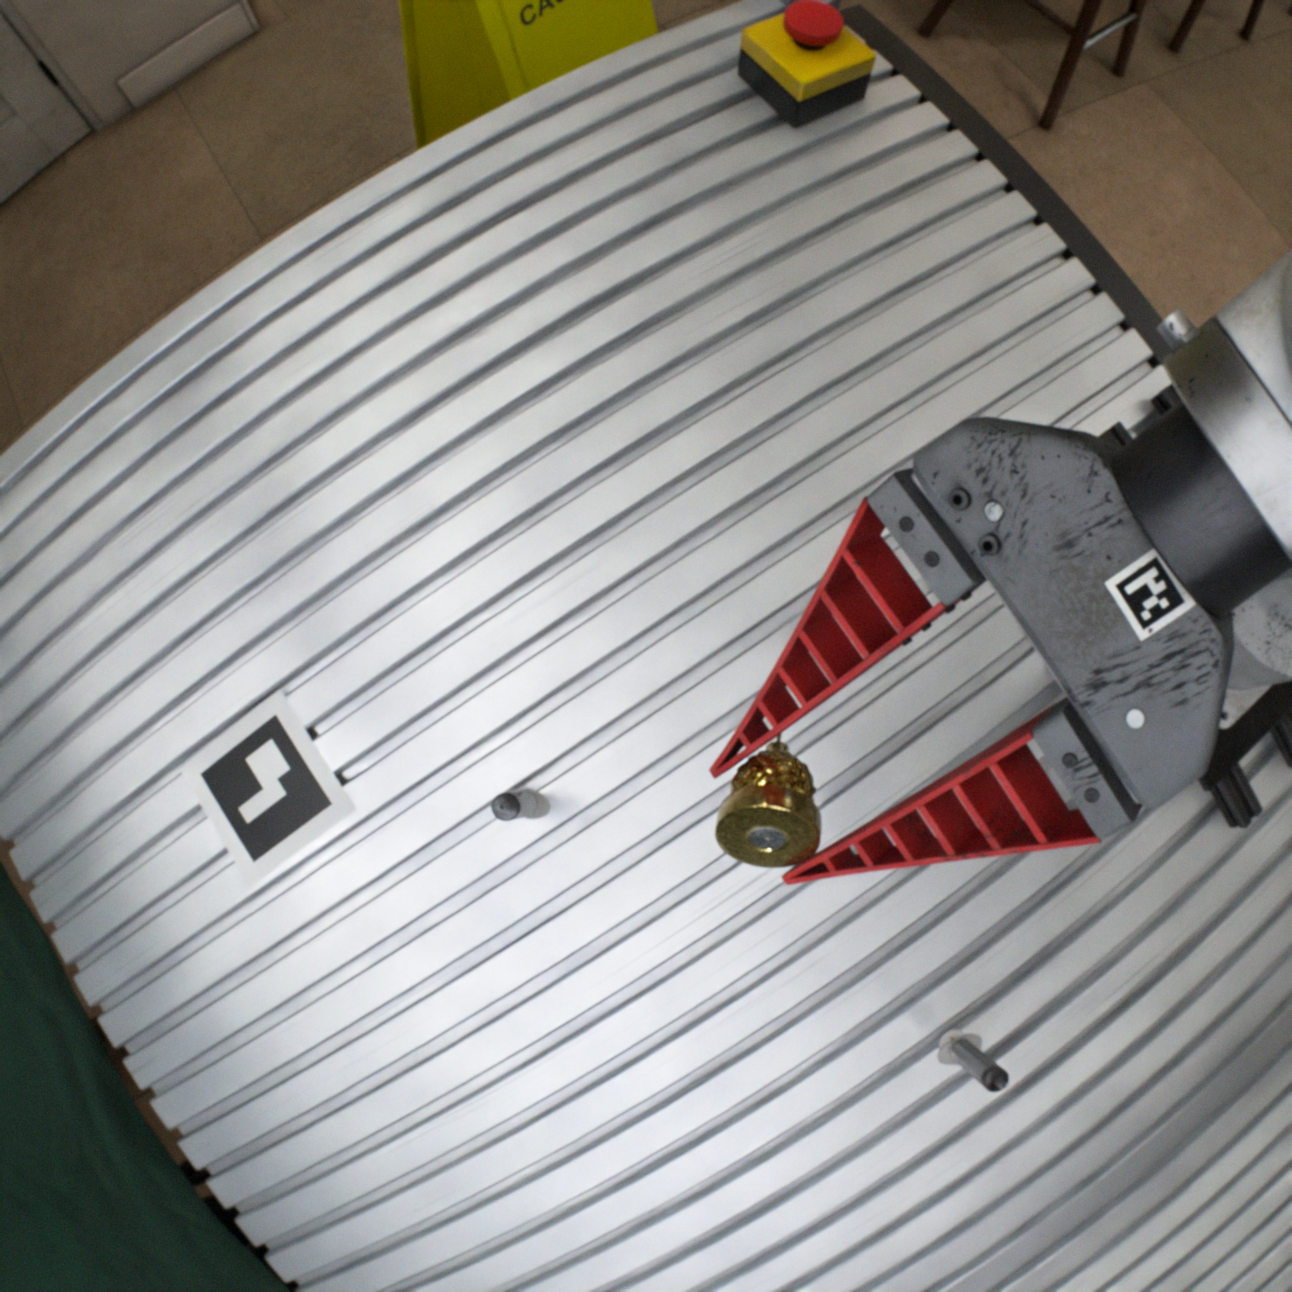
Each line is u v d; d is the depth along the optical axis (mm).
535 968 523
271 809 533
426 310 587
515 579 551
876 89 600
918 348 571
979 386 568
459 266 578
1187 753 230
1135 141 1589
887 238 582
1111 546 230
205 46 1571
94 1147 436
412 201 586
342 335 572
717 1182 513
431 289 576
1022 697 543
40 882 537
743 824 333
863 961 535
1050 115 1544
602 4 961
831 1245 499
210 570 554
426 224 583
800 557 553
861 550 293
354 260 585
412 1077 513
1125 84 1613
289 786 535
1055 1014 518
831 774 537
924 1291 504
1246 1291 483
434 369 569
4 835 529
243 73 1610
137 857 541
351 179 1563
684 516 556
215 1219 494
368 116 1584
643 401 566
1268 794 534
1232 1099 515
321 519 556
